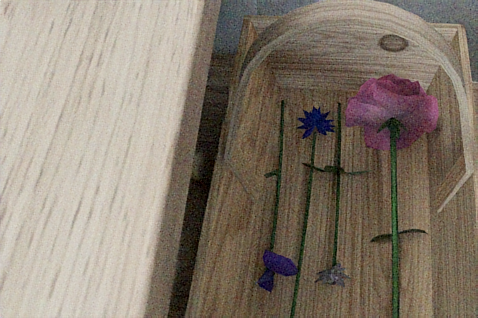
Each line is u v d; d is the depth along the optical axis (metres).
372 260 0.694
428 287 0.672
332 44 0.829
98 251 0.319
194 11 0.422
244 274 0.676
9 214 0.333
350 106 0.750
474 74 1.146
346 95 0.836
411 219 0.722
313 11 0.614
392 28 0.598
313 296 0.672
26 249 0.321
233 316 0.642
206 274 0.624
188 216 0.762
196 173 0.779
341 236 0.713
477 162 0.685
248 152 0.744
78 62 0.398
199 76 0.418
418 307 0.660
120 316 0.298
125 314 0.298
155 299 0.319
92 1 0.433
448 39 0.814
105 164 0.351
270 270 0.680
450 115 0.758
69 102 0.379
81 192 0.340
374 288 0.675
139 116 0.370
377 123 0.762
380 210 0.731
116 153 0.355
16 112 0.376
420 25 0.610
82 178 0.346
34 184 0.344
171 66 0.393
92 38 0.411
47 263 0.316
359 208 0.734
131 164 0.350
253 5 1.008
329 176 0.762
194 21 0.416
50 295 0.305
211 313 0.615
